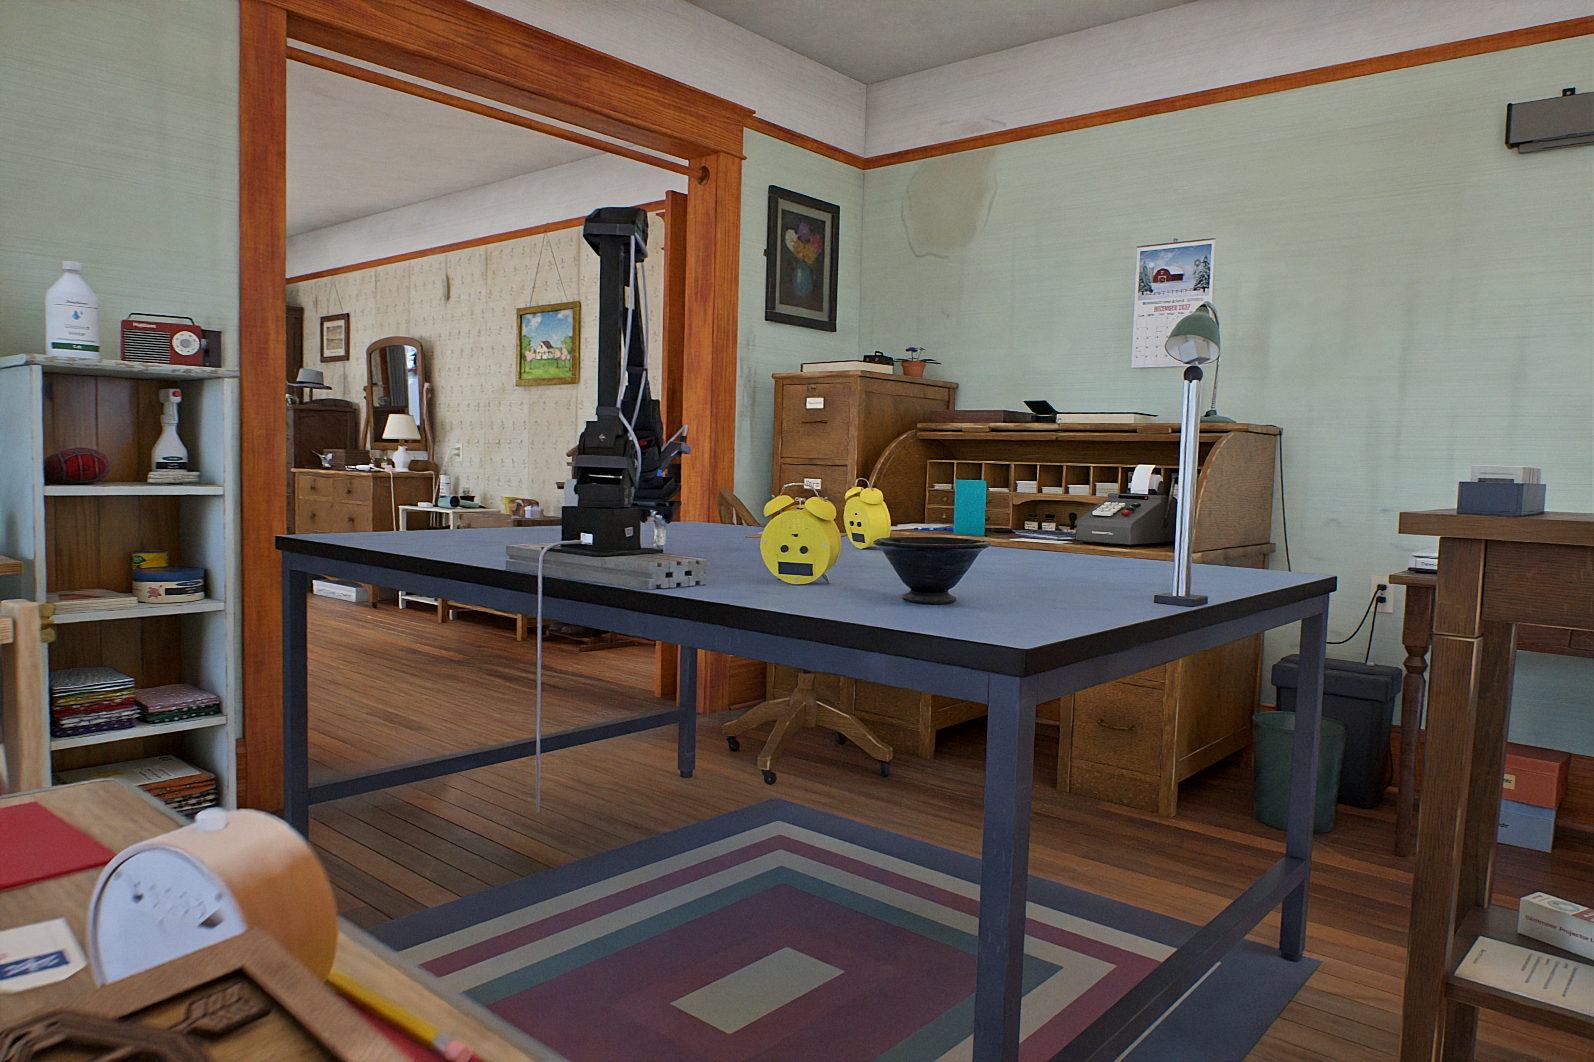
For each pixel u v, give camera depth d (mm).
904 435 3950
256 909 414
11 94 2361
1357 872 2668
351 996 475
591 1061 1734
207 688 2561
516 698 4322
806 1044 1805
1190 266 3740
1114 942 2228
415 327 7145
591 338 5930
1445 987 1205
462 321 6770
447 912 2281
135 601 2351
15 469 2252
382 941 2136
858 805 3099
